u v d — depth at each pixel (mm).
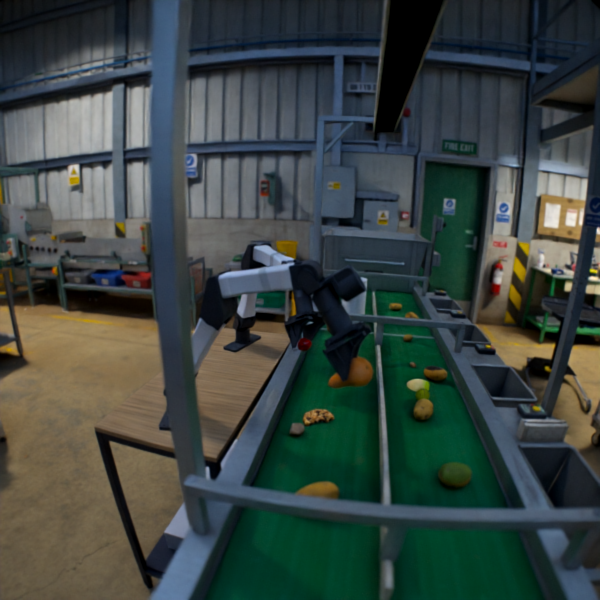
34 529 1314
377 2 3631
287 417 1014
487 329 4306
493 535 590
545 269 3897
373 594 492
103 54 4333
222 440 910
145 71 4172
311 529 632
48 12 4245
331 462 830
